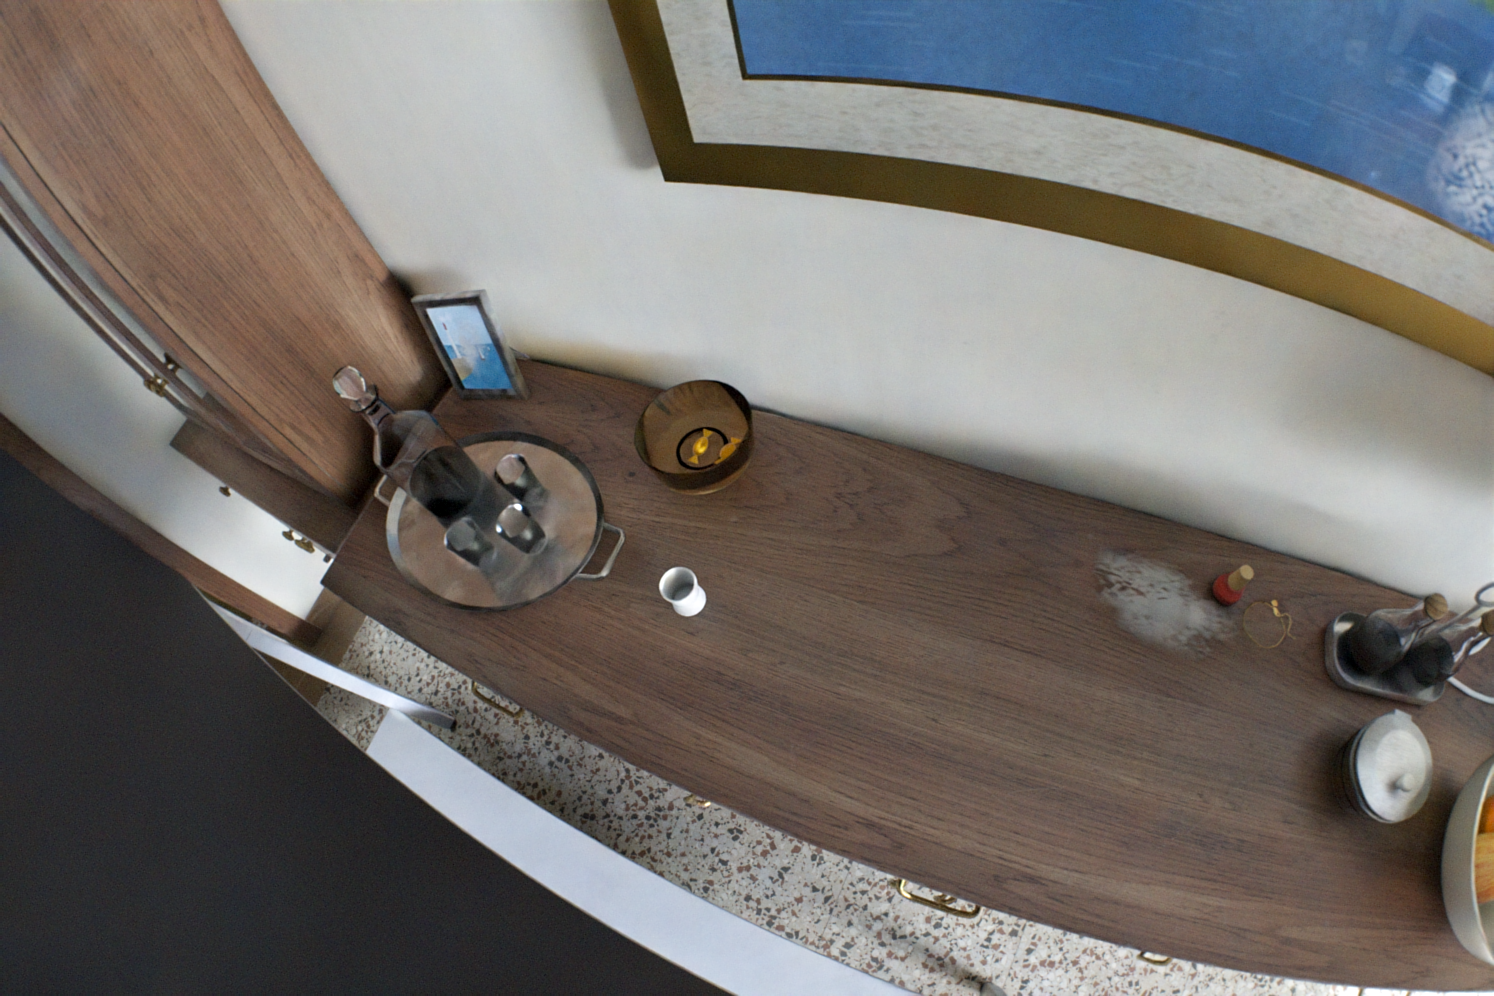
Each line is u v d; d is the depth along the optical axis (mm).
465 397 897
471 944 324
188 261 550
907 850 523
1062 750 545
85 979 89
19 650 213
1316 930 402
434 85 512
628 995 366
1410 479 436
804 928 1187
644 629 672
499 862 527
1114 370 522
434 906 348
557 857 1118
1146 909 456
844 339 640
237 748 377
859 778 563
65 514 522
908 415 705
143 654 390
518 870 535
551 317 816
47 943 86
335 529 897
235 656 615
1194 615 585
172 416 1149
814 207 508
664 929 1028
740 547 706
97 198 408
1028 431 642
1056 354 537
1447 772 433
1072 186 374
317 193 687
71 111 330
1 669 181
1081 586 623
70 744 195
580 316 788
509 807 1180
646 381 867
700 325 712
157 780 244
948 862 512
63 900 109
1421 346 338
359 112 573
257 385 697
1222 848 467
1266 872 445
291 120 614
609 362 860
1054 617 612
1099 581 622
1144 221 367
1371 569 555
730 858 1284
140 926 135
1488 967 303
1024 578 638
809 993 940
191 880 190
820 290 592
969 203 418
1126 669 572
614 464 792
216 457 1065
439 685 1590
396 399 935
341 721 1569
